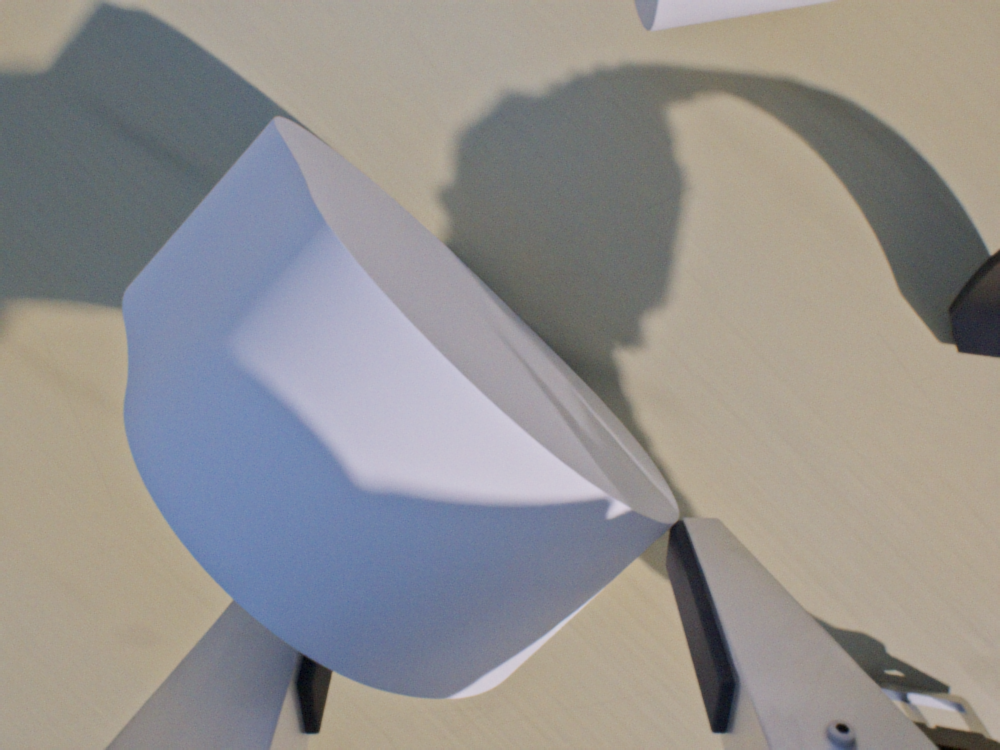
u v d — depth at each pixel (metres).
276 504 0.095
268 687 0.099
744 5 0.134
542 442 0.096
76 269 0.196
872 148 0.175
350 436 0.093
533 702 0.200
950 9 0.170
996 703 0.188
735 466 0.187
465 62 0.181
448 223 0.186
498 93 0.181
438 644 0.105
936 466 0.182
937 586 0.186
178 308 0.119
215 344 0.103
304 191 0.108
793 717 0.095
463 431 0.092
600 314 0.185
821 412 0.183
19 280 0.198
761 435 0.185
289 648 0.105
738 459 0.187
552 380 0.145
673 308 0.183
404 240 0.139
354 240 0.104
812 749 0.091
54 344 0.199
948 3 0.170
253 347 0.099
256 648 0.105
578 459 0.105
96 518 0.205
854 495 0.185
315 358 0.095
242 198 0.123
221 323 0.104
